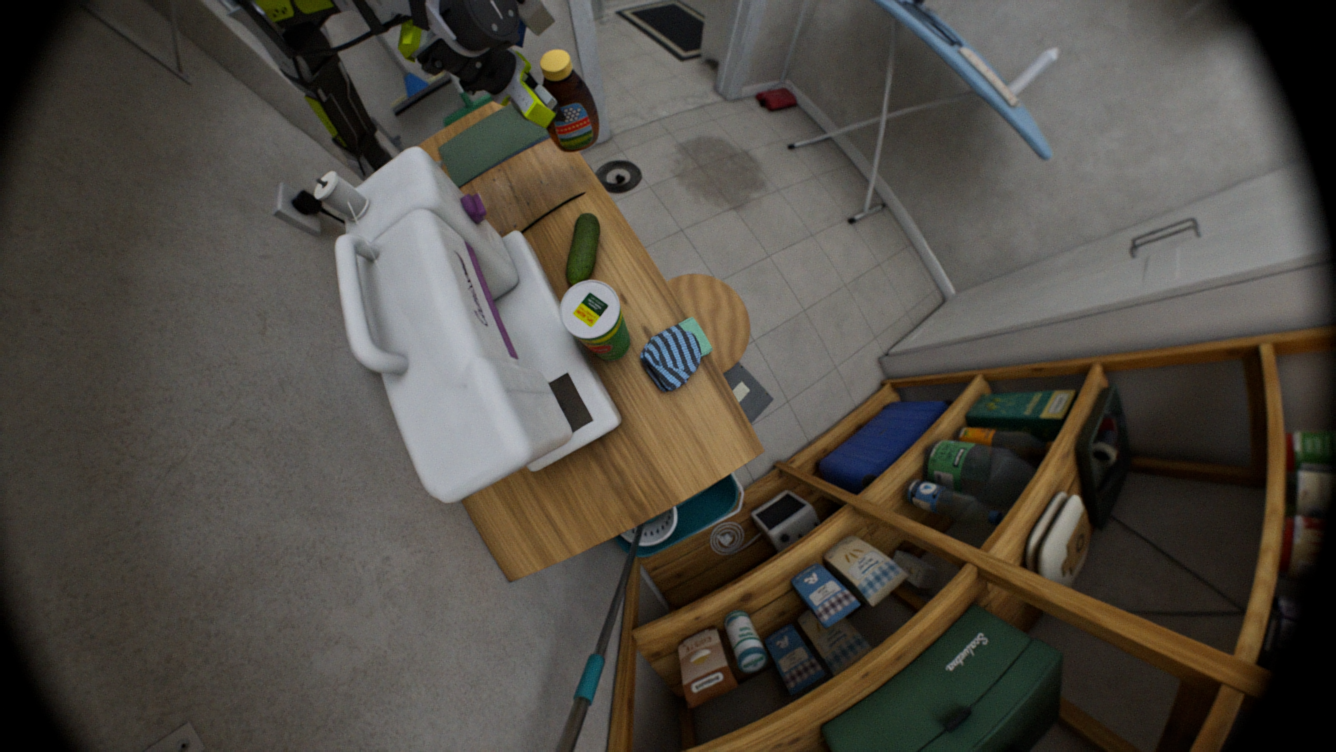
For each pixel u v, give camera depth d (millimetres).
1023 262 767
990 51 445
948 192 954
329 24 316
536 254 481
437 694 191
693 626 601
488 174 503
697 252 1270
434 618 258
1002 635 194
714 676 446
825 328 1235
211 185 146
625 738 316
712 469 443
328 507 215
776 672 565
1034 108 439
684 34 1478
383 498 295
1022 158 575
